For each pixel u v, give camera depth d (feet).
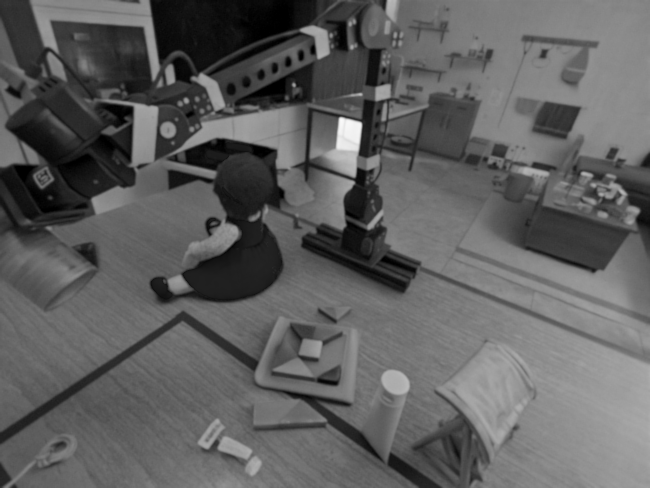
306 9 10.735
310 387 2.005
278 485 1.610
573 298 7.690
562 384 2.248
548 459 1.826
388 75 2.282
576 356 2.468
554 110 13.797
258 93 10.747
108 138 1.217
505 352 1.740
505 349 1.761
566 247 8.638
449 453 1.653
